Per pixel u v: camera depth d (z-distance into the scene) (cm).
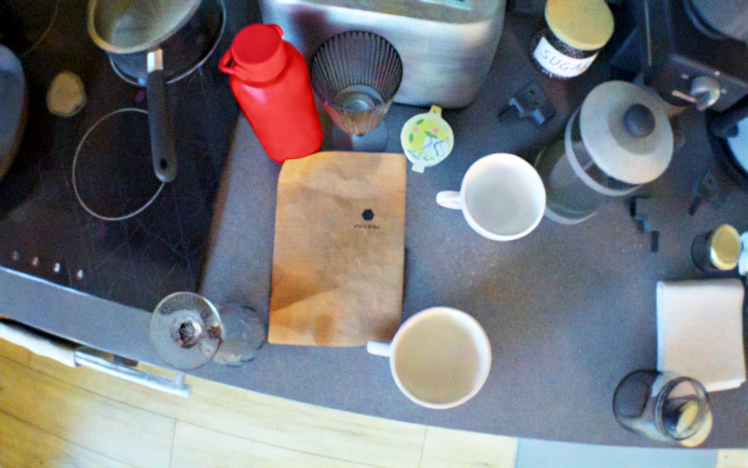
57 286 62.4
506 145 65.9
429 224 64.1
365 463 144.8
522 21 69.2
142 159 65.1
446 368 60.5
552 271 63.1
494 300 62.5
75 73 67.7
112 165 65.0
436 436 146.2
